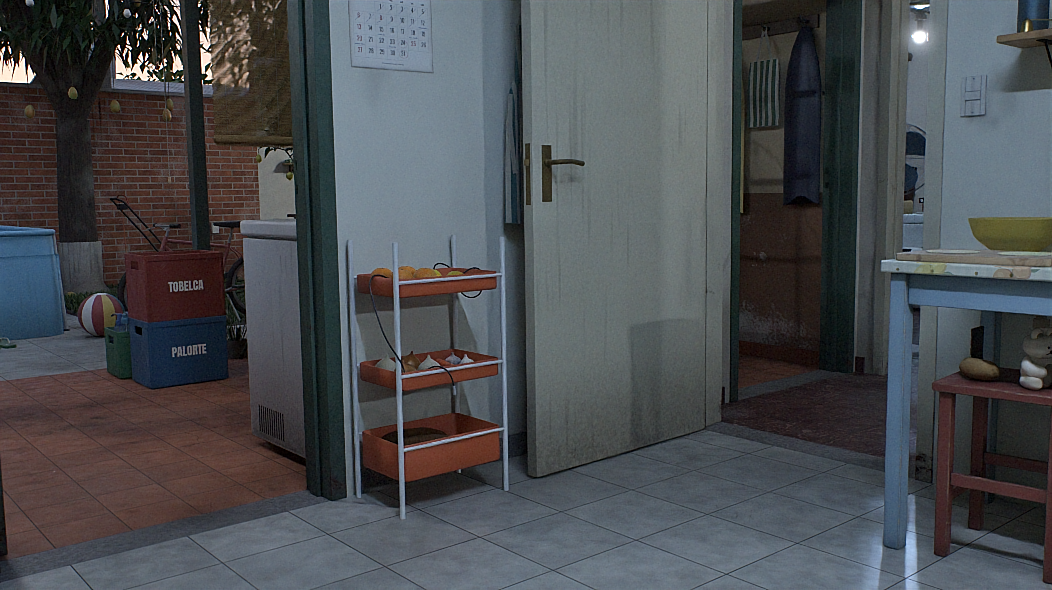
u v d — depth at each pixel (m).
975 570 2.246
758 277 5.163
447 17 2.979
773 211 5.052
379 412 2.922
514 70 3.171
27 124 9.438
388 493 2.895
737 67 3.936
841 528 2.538
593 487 2.925
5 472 3.181
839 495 2.813
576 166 3.030
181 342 4.606
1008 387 2.213
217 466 3.216
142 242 10.255
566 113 2.983
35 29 8.552
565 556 2.370
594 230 3.109
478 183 3.107
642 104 3.226
